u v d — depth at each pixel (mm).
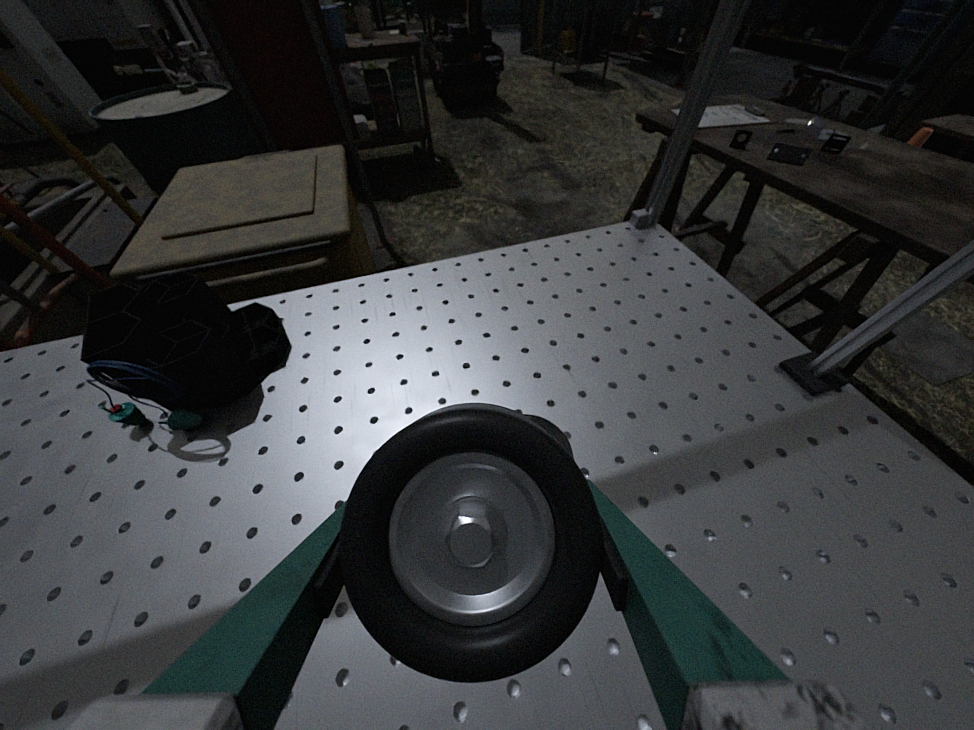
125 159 3370
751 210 1531
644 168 2823
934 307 1706
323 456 424
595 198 2533
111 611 331
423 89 2527
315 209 794
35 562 361
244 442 440
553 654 300
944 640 296
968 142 2022
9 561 362
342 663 301
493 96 4028
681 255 659
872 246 810
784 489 380
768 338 519
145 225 775
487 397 470
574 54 4360
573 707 279
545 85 4500
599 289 605
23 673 304
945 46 3705
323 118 1663
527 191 2641
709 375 480
